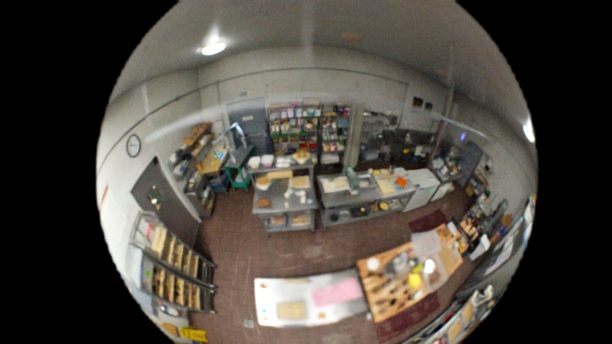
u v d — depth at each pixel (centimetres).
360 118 327.7
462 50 42.2
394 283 123.7
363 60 288.0
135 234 58.3
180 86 167.5
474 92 151.3
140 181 94.2
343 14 75.0
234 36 106.7
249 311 143.7
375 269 144.7
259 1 40.3
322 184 254.0
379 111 393.6
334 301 116.6
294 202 227.8
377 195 242.0
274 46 236.3
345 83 329.2
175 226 172.7
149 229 69.2
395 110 395.9
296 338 114.9
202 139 275.7
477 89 115.7
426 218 295.8
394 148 464.2
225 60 224.2
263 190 243.7
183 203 218.0
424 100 380.3
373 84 336.3
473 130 117.9
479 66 41.0
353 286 130.4
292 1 49.8
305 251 251.3
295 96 78.0
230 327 104.8
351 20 88.0
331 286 131.9
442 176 276.6
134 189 77.9
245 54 231.2
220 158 314.5
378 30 101.1
